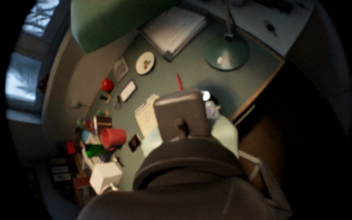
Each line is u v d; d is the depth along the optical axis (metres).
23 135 0.397
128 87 0.561
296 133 0.722
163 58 0.508
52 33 0.347
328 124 0.546
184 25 0.470
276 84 0.870
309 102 0.692
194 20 0.451
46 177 0.594
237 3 0.365
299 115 0.732
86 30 0.058
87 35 0.061
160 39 0.518
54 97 0.523
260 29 0.337
